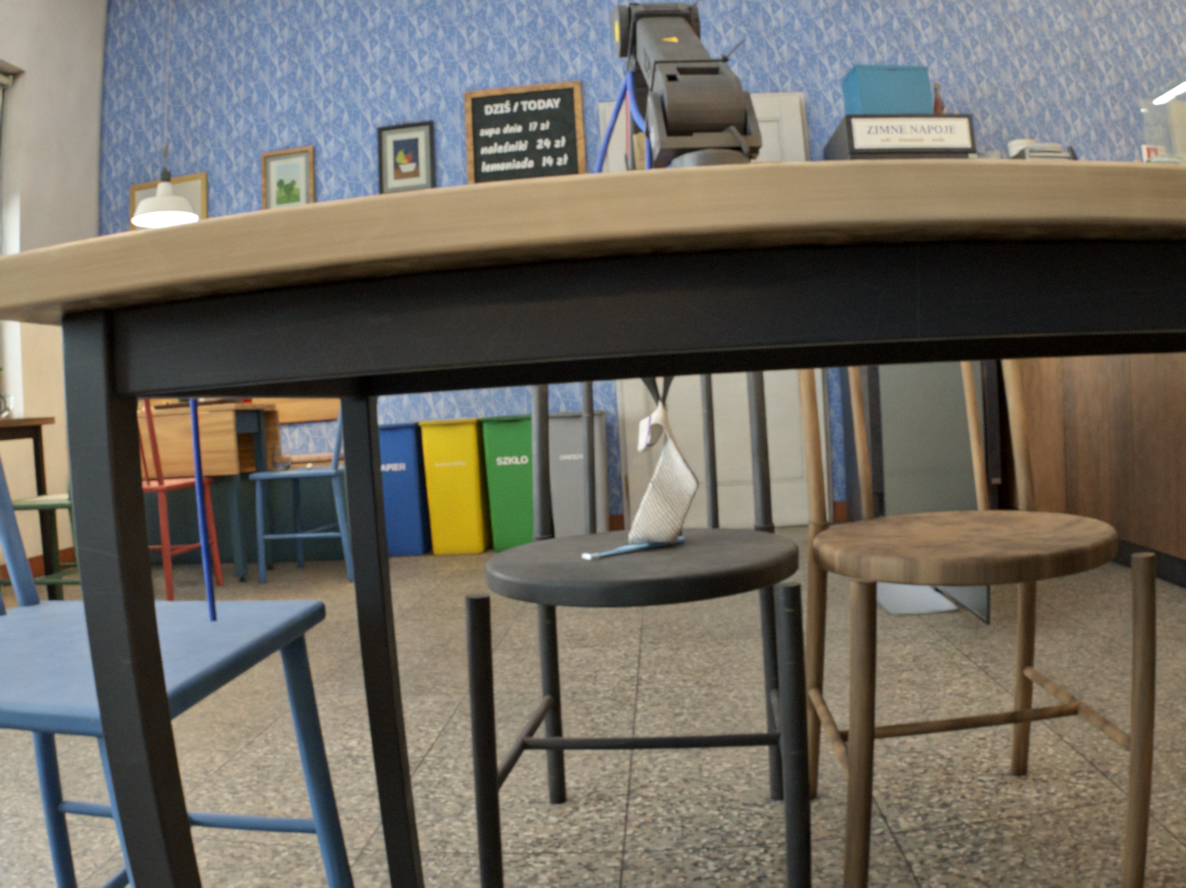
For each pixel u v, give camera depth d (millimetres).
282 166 4596
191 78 4620
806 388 1372
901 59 4346
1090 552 970
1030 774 1377
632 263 462
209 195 4644
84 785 1526
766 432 1379
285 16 4563
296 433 4673
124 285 434
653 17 866
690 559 1127
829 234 427
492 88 4506
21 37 3853
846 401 4322
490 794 1052
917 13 4324
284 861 1267
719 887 1153
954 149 3765
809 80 4389
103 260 434
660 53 764
